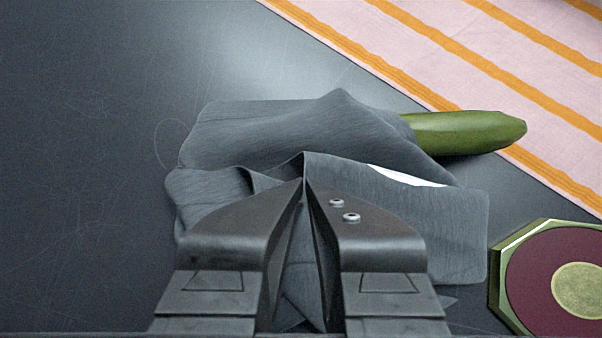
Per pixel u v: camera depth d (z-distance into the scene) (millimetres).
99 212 190
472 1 240
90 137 202
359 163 167
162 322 60
